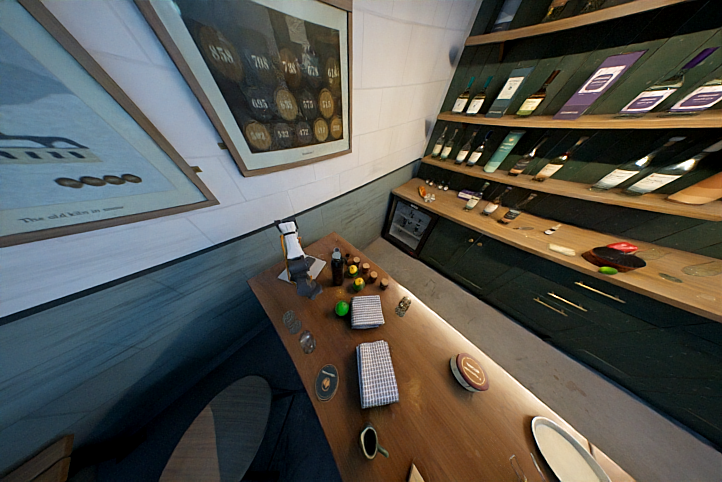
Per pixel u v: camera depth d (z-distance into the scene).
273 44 0.742
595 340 1.560
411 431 0.672
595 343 1.572
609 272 1.266
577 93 1.294
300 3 0.757
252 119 0.783
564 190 1.452
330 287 1.012
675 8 1.191
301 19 0.774
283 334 0.836
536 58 1.425
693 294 1.241
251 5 0.678
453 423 0.697
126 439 1.281
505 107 1.472
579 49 1.336
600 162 1.453
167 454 1.285
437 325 0.907
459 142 1.857
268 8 0.705
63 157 0.603
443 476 0.631
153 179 0.702
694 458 1.517
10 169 0.582
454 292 2.086
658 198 1.364
